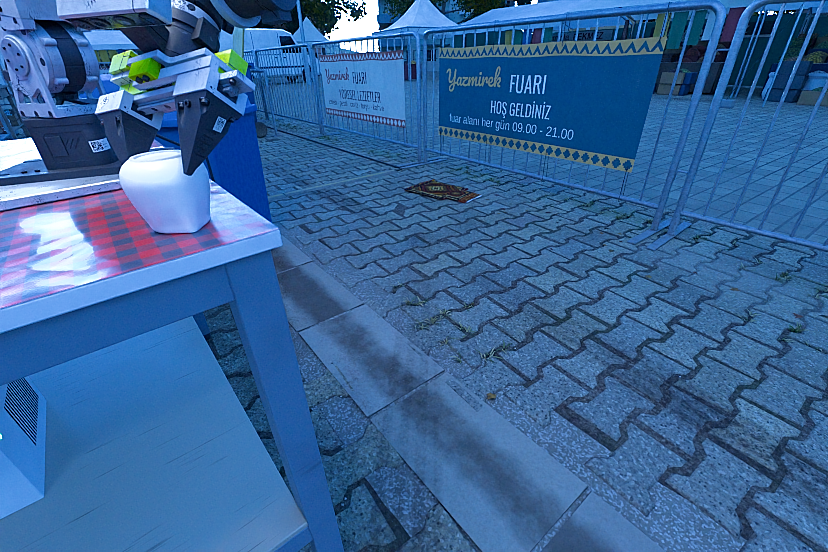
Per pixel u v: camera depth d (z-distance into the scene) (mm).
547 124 2419
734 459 915
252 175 1792
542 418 1037
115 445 715
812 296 1523
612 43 1964
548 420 1031
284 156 4013
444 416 1054
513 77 2503
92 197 469
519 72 2455
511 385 1149
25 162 559
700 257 1839
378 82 3721
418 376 1188
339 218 2393
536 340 1323
